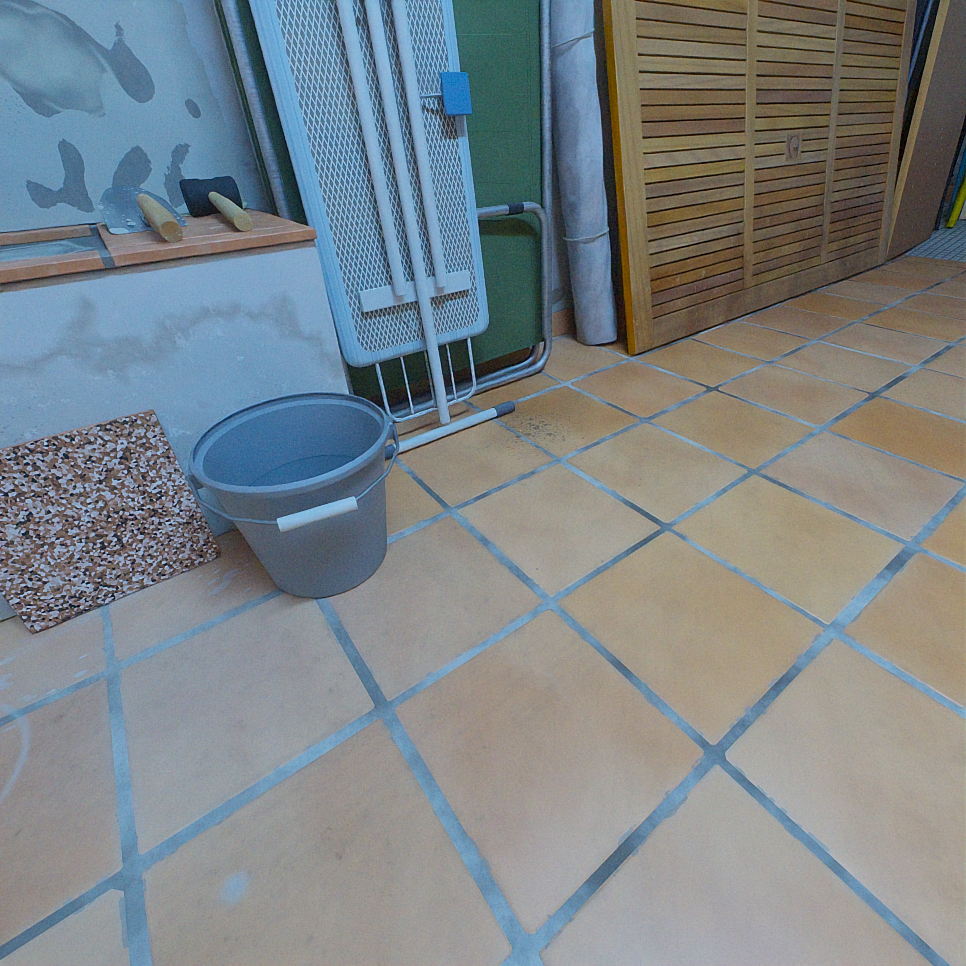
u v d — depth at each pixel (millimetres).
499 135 1004
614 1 1094
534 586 715
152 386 667
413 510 867
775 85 1470
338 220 830
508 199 1076
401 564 760
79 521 662
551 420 1116
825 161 1715
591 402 1181
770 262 1666
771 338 1483
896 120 1914
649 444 1018
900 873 430
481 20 898
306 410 754
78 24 707
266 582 739
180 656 637
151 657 638
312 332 760
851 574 712
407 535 814
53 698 596
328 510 574
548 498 882
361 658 627
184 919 421
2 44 675
